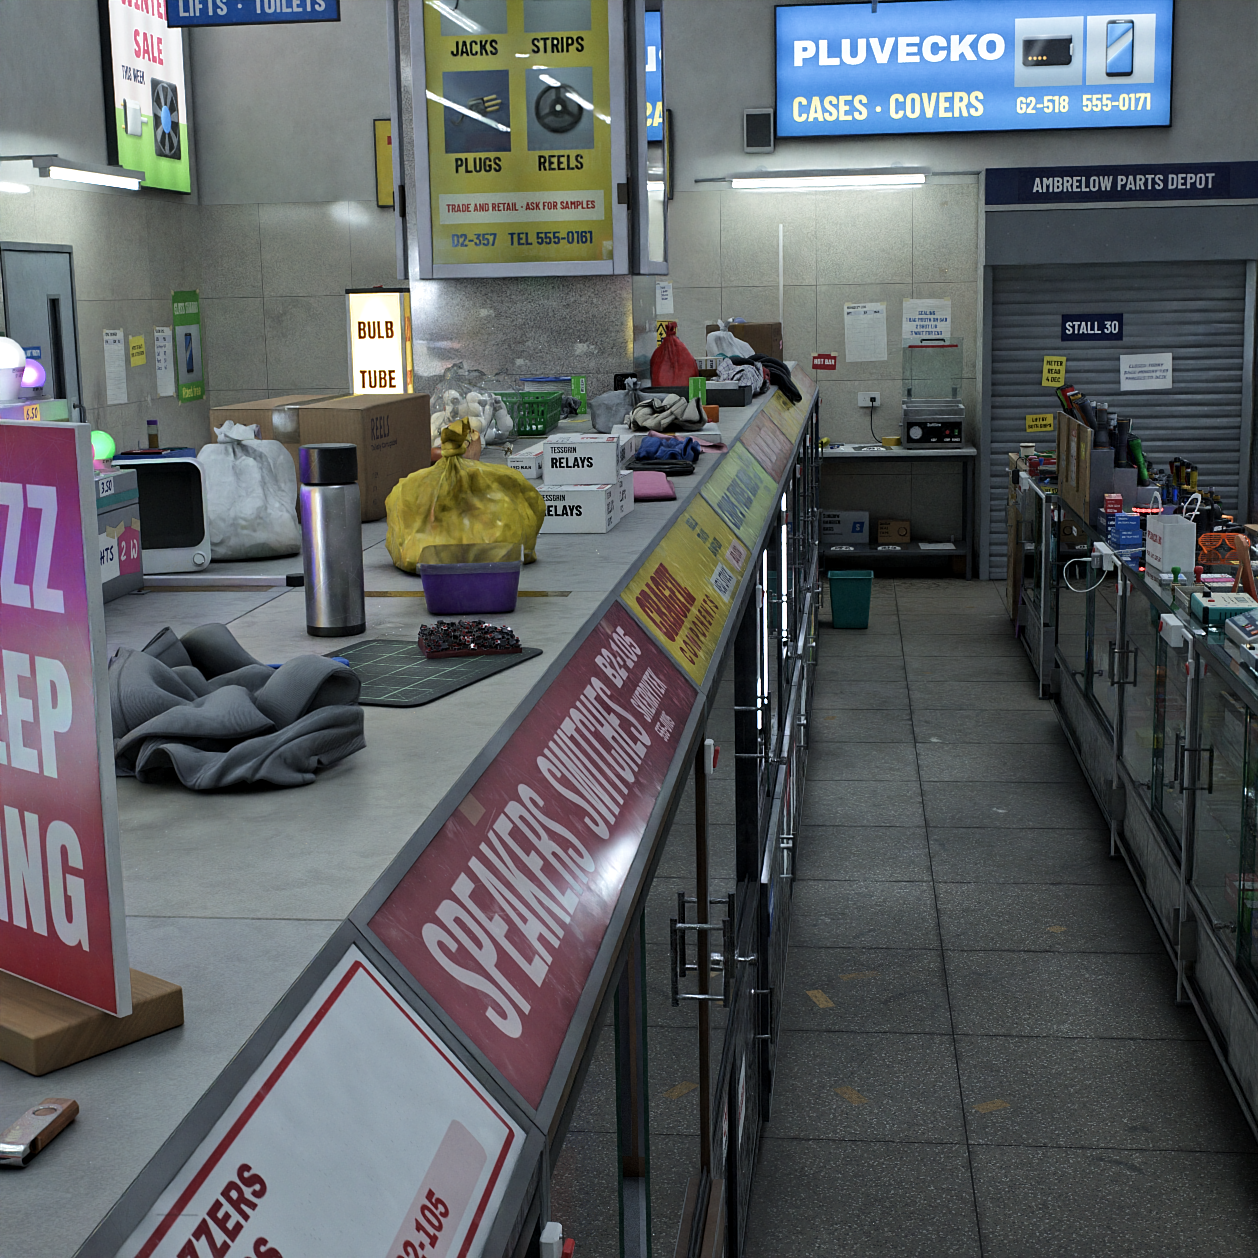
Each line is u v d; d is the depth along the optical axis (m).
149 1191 0.826
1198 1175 3.814
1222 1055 4.168
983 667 8.936
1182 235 10.971
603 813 1.748
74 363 10.362
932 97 11.584
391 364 4.174
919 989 4.861
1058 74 11.472
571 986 1.390
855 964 5.050
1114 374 11.318
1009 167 11.661
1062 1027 4.591
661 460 4.044
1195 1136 3.989
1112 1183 3.789
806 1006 4.762
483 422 4.580
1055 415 11.390
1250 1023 3.903
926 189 11.744
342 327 12.342
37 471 0.931
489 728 1.680
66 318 10.256
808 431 8.158
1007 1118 4.096
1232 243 10.946
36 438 0.928
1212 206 11.052
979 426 11.574
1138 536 6.070
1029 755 7.249
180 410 11.984
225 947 1.125
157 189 11.418
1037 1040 4.516
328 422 3.197
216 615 2.315
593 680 2.053
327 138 12.134
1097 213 11.007
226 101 12.169
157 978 1.013
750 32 11.703
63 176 9.407
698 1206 2.429
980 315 11.483
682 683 2.398
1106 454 6.516
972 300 11.830
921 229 11.791
